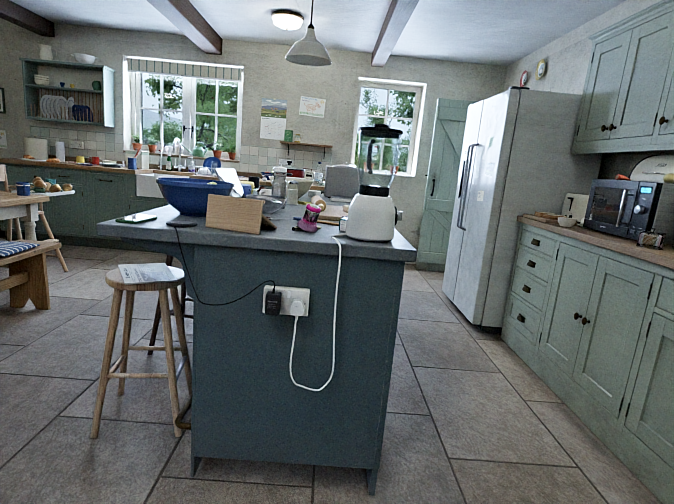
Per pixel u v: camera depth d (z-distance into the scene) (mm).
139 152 4701
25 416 1829
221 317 1410
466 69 5029
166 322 1729
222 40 4942
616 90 2516
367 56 4991
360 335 1427
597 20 3327
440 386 2405
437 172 4935
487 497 1602
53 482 1491
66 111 4844
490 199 3096
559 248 2512
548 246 2637
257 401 1476
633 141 2339
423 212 5036
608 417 1982
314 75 5029
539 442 1968
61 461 1591
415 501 1550
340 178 3045
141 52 4964
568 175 3027
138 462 1621
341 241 1386
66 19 4706
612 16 3145
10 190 3640
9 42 4930
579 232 2286
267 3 3678
